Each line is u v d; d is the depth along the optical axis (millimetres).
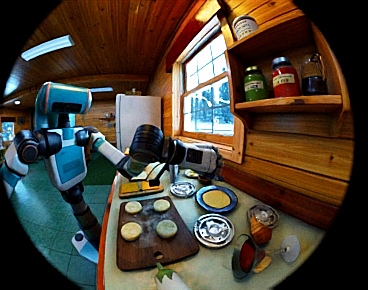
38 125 187
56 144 233
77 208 316
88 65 1474
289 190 205
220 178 257
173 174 528
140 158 203
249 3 165
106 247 141
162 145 231
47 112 195
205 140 837
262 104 213
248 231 191
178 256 144
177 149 224
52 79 1274
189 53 954
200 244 186
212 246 166
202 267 116
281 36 115
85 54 1109
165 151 222
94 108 4267
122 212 278
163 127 1706
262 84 229
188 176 620
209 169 239
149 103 1558
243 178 410
